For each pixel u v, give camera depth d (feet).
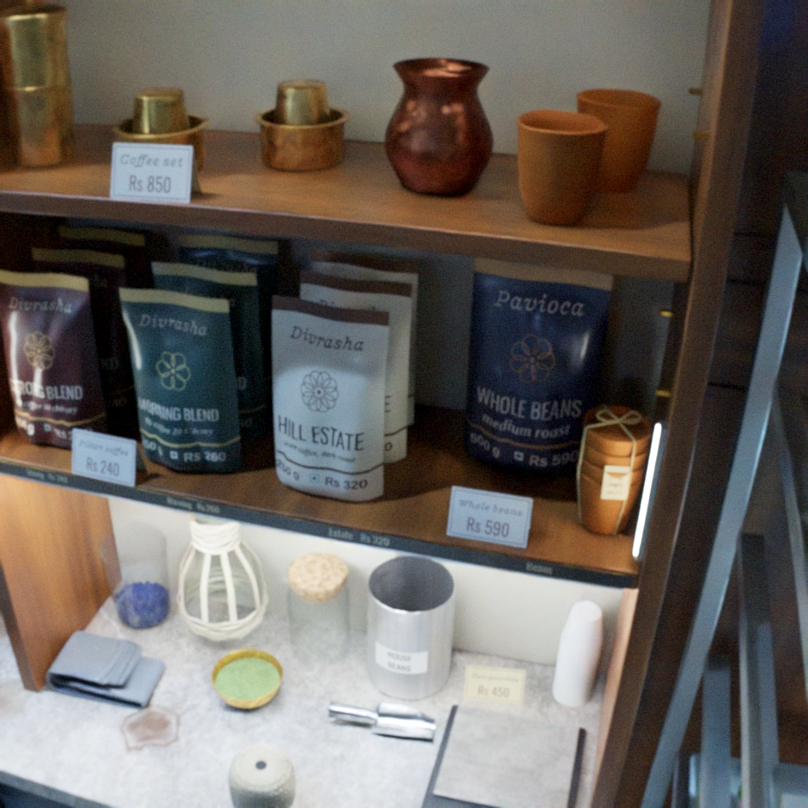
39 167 2.991
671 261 2.378
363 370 2.957
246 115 3.325
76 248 3.572
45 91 2.876
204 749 3.727
